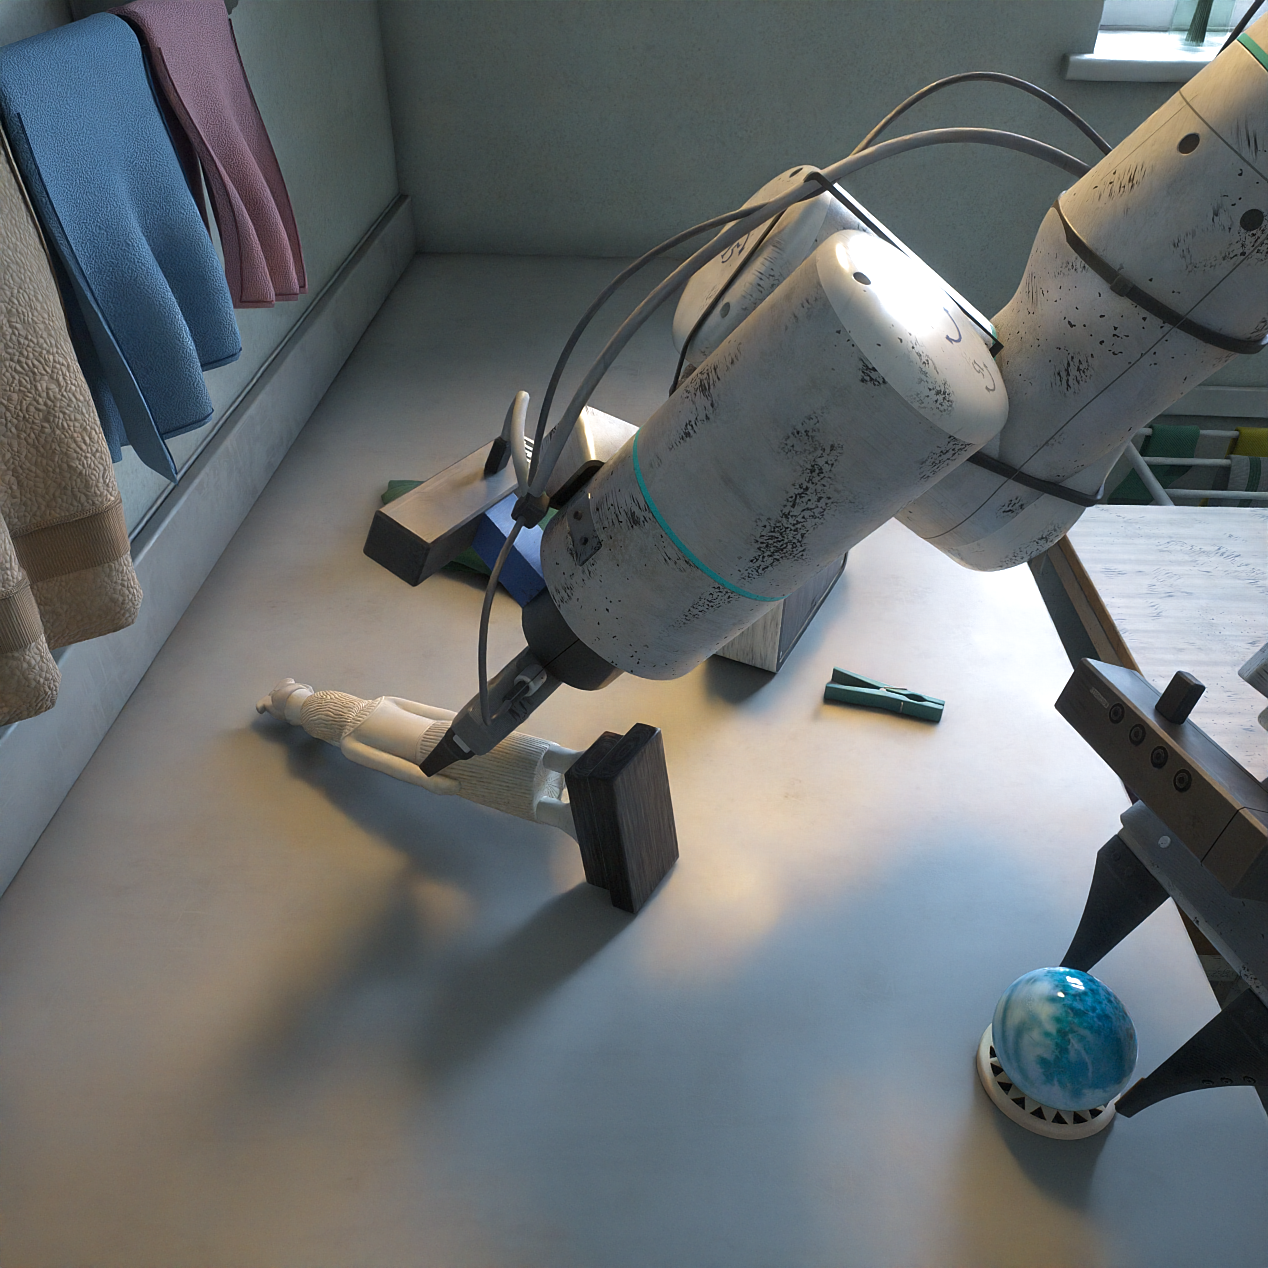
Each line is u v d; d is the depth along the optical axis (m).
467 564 0.816
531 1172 0.466
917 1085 0.499
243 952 0.553
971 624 0.783
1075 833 0.623
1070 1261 0.439
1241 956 0.441
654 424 0.454
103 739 0.678
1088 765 0.668
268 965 0.547
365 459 0.971
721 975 0.545
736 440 0.415
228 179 0.631
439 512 0.499
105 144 0.528
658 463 0.443
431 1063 0.505
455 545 0.509
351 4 1.165
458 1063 0.506
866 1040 0.517
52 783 0.622
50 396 0.452
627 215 1.389
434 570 0.504
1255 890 0.368
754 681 0.729
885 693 0.703
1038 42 1.253
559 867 0.600
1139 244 0.444
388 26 1.274
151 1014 0.524
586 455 0.487
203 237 0.592
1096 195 0.460
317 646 0.755
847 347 0.382
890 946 0.560
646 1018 0.525
